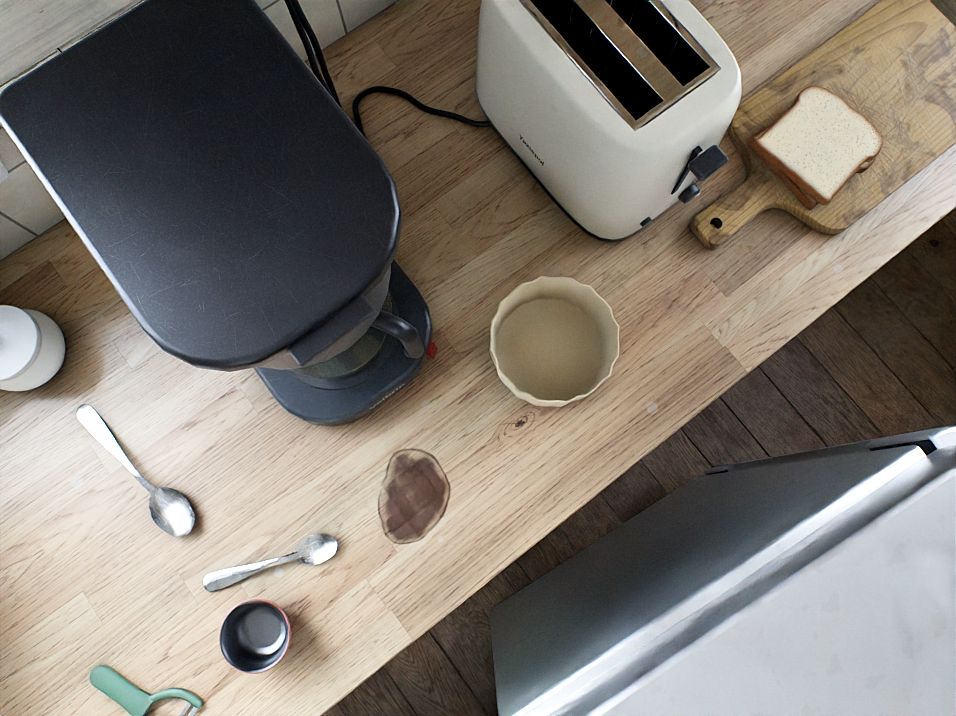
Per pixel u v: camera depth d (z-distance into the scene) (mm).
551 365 779
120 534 742
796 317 795
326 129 472
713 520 1055
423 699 1555
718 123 653
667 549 1053
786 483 1000
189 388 774
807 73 837
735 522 959
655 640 739
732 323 793
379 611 728
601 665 747
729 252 810
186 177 464
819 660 662
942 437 798
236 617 704
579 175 713
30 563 736
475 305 795
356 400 732
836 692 657
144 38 485
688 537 1046
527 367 779
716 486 1324
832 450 1059
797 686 657
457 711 1551
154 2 491
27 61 633
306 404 731
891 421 1687
